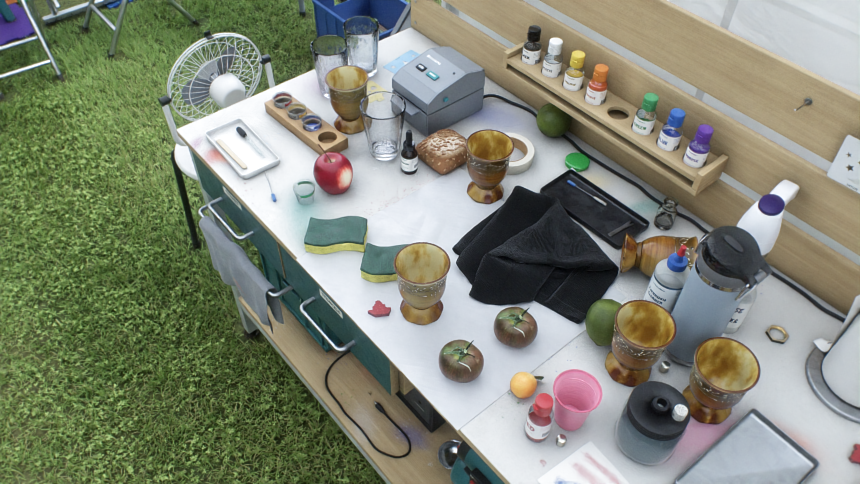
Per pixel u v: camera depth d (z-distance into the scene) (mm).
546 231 1272
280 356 2032
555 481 1009
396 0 3003
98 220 2378
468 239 1306
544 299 1222
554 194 1401
